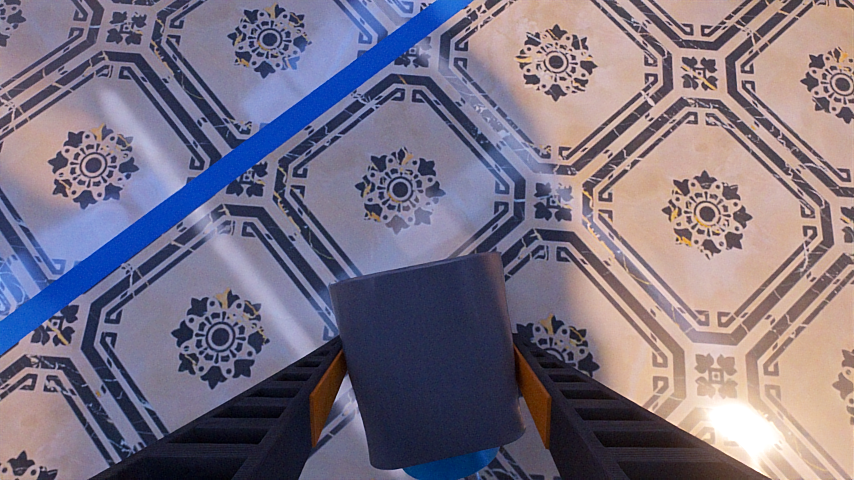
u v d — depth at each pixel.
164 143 0.156
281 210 0.152
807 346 0.145
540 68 0.164
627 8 0.170
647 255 0.150
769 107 0.162
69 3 0.167
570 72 0.164
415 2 0.169
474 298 0.095
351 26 0.166
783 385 0.142
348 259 0.149
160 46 0.164
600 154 0.158
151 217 0.150
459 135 0.158
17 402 0.138
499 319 0.098
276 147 0.156
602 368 0.143
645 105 0.162
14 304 0.144
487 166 0.156
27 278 0.146
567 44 0.166
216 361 0.141
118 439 0.136
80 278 0.146
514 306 0.146
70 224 0.150
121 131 0.157
